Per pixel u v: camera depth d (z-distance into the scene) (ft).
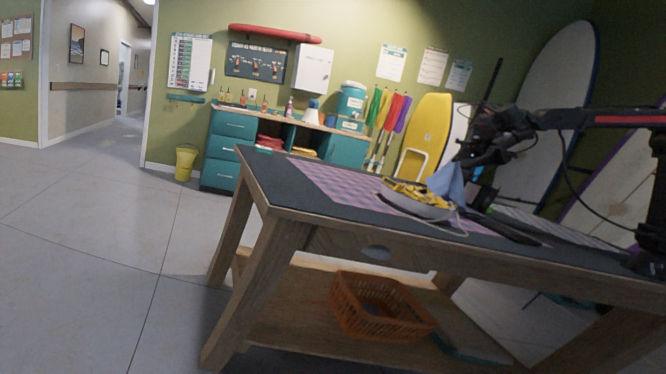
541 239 0.935
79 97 14.439
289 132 6.618
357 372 2.137
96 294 3.918
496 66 3.523
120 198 7.389
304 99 6.929
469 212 1.393
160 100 9.029
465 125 3.712
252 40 7.038
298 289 2.854
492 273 0.986
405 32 4.706
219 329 2.428
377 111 5.460
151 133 9.584
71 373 2.576
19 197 7.022
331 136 5.768
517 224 1.206
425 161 4.575
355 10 5.228
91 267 4.552
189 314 3.526
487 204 1.384
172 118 9.077
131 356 2.849
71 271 4.409
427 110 4.545
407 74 5.057
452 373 1.280
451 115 3.786
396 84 5.323
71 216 6.266
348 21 5.450
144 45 26.298
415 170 5.003
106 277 4.319
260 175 2.203
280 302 2.675
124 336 3.157
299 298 2.694
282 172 2.351
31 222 5.859
